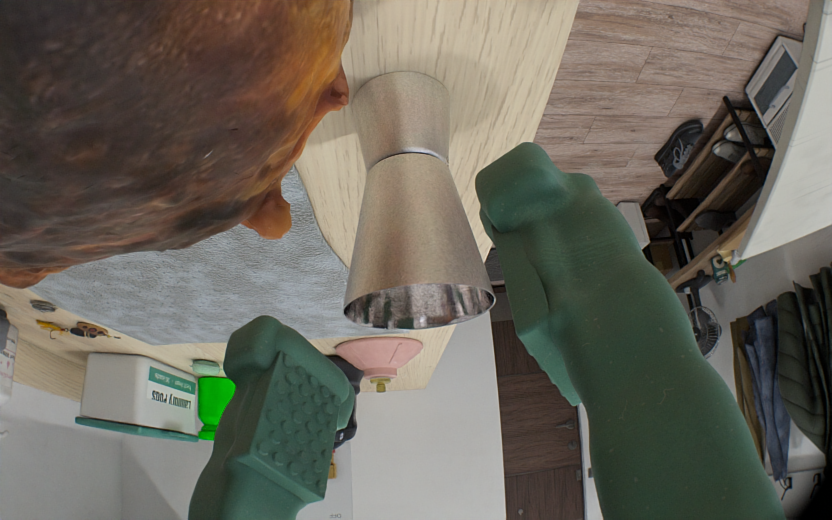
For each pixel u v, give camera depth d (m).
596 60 1.317
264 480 0.083
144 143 0.053
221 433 0.096
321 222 0.260
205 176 0.068
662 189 1.964
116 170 0.052
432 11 0.138
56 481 0.594
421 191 0.140
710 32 1.144
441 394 0.881
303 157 0.206
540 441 2.561
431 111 0.159
